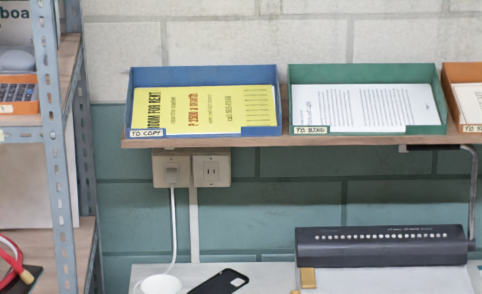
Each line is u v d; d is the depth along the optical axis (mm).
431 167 2924
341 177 2936
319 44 2770
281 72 2803
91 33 2758
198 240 3007
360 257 2866
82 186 2923
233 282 2964
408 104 2696
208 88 2774
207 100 2725
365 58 2788
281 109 2697
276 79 2728
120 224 2996
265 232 3008
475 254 3039
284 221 2993
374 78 2781
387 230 2909
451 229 2909
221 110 2684
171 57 2784
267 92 2754
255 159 2912
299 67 2771
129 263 3050
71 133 2838
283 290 2934
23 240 2875
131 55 2783
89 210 2977
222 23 2745
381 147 2896
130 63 2792
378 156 2908
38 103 2398
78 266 2782
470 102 2702
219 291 2931
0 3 2607
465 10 2732
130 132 2583
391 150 2900
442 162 2916
